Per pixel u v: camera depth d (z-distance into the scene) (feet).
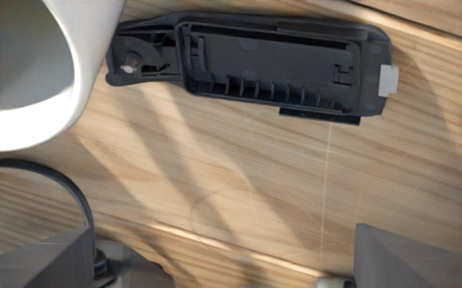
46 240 0.538
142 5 1.061
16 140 0.766
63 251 0.515
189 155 1.259
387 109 1.109
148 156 1.280
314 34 0.992
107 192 1.369
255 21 1.015
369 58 1.017
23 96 0.801
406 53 1.032
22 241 1.536
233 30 1.027
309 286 1.453
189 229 1.399
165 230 1.416
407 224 1.277
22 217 1.476
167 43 1.069
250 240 1.388
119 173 1.326
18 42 0.850
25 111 0.786
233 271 1.465
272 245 1.386
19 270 0.471
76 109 0.712
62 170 1.350
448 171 1.172
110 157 1.300
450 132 1.116
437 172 1.178
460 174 1.172
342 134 1.161
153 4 1.056
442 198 1.217
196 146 1.241
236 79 1.101
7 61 0.836
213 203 1.334
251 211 1.329
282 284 1.465
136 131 1.243
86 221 1.313
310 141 1.184
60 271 0.509
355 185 1.234
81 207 1.312
